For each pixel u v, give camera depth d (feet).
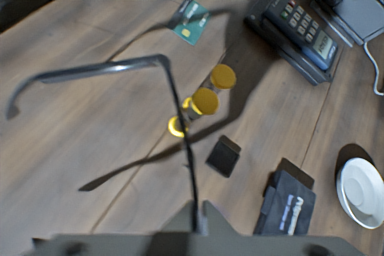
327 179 1.238
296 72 1.380
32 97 0.787
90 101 0.860
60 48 0.869
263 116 1.180
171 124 0.940
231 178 1.007
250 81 1.211
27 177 0.721
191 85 1.057
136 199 0.829
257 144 1.115
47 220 0.711
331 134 1.352
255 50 1.291
